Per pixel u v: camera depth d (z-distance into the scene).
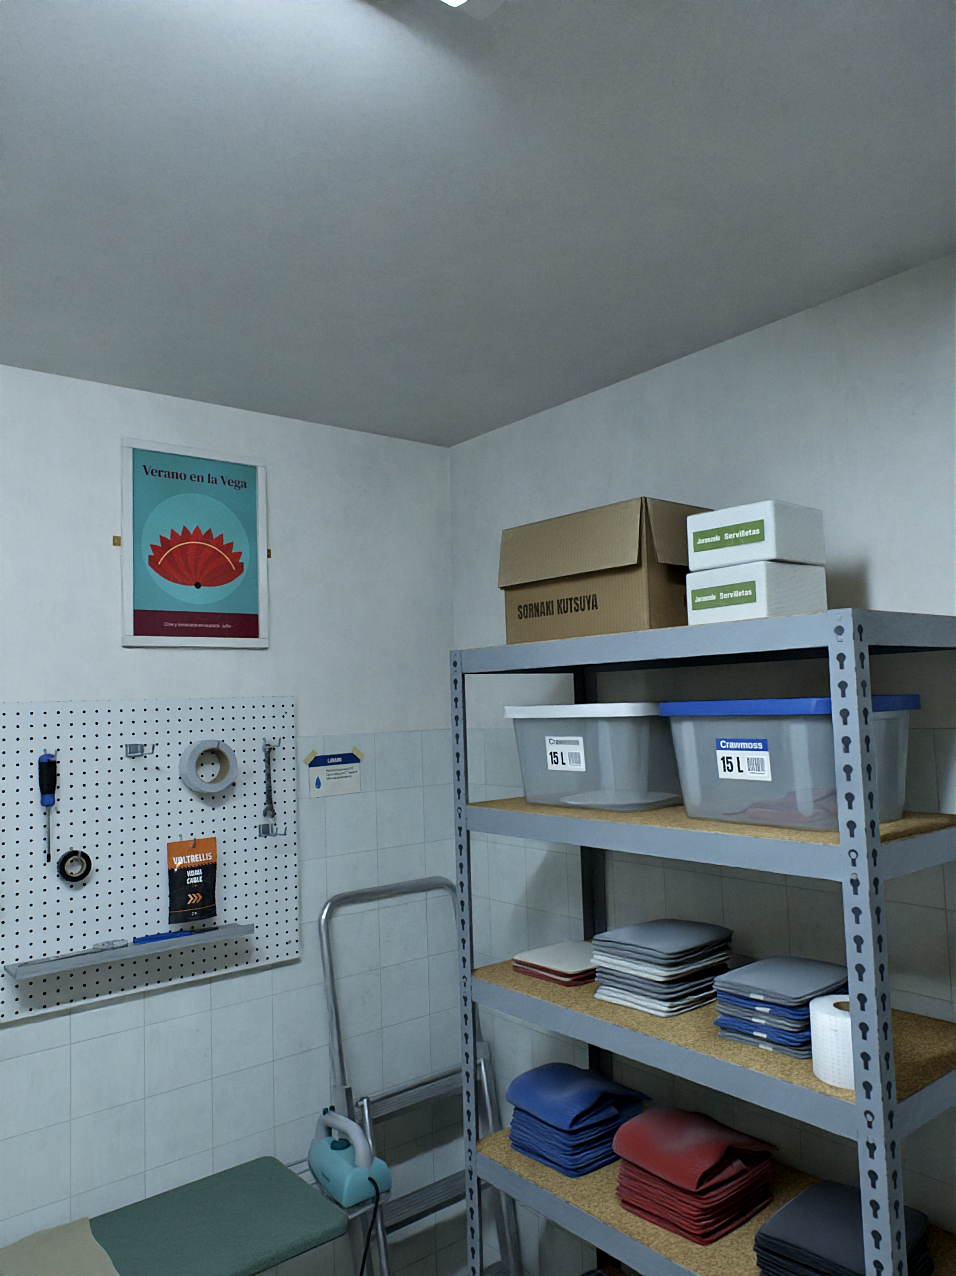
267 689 2.243
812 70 1.096
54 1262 1.685
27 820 1.856
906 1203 1.584
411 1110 2.230
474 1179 1.847
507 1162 1.794
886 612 1.317
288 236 1.440
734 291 1.689
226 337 1.821
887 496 1.646
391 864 2.415
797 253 1.551
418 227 1.426
